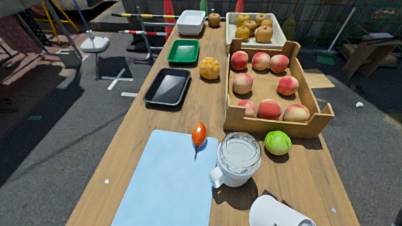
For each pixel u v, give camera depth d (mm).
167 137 544
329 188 438
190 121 589
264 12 2295
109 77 2081
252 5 2249
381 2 2061
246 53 795
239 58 723
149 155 503
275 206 295
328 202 416
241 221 391
